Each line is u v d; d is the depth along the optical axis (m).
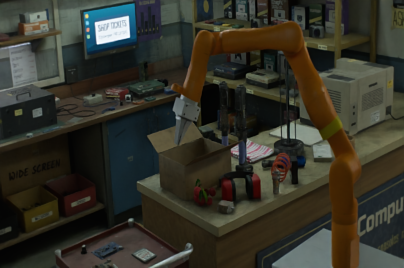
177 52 5.865
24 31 4.672
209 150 2.989
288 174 2.922
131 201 4.953
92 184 4.862
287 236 2.813
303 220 2.878
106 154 4.735
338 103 3.332
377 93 3.418
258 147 3.214
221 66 4.970
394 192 3.337
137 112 4.864
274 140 3.352
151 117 4.959
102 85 5.361
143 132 4.930
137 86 5.073
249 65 5.040
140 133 4.912
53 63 5.059
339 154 2.171
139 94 4.987
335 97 3.341
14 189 4.786
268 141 3.344
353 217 2.134
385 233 3.339
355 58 4.261
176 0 5.768
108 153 4.745
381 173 3.243
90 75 5.297
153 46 5.676
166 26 5.738
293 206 2.816
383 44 4.058
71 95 5.181
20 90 4.622
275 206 2.690
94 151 4.903
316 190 2.908
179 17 5.820
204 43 2.175
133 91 5.071
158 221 2.874
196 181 2.667
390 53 4.027
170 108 5.070
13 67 4.841
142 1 5.523
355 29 4.219
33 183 4.882
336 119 2.132
